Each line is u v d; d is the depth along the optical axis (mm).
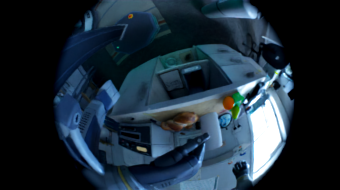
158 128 468
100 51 429
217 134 294
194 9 232
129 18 178
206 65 504
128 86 577
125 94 519
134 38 391
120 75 964
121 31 248
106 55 559
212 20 320
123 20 167
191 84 662
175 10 276
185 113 313
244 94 263
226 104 233
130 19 193
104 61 623
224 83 339
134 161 615
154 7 203
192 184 229
